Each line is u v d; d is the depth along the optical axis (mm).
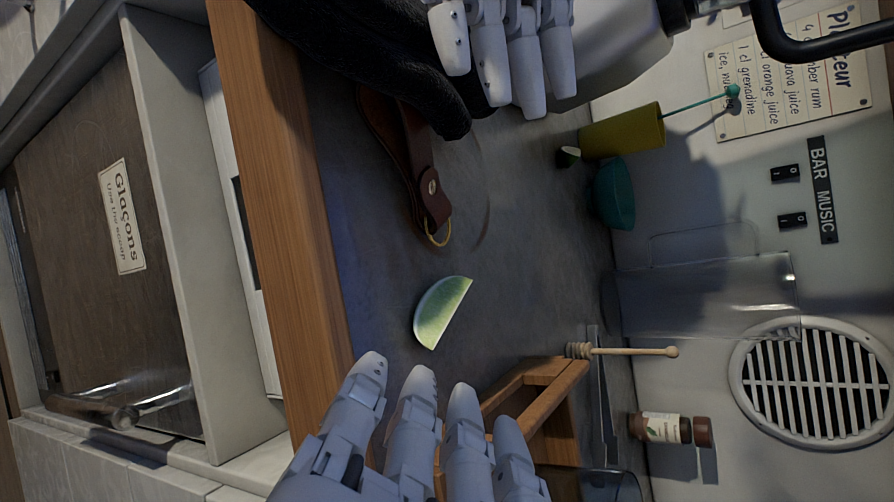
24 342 752
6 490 783
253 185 232
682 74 611
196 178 385
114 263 485
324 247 222
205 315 377
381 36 237
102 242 497
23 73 458
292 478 86
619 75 437
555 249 507
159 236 416
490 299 376
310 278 217
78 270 553
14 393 806
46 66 452
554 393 318
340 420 115
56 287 611
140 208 431
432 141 334
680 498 687
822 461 581
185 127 382
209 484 370
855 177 526
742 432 628
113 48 419
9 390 801
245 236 408
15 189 672
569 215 557
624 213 650
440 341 313
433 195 299
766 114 563
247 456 383
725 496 651
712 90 592
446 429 158
